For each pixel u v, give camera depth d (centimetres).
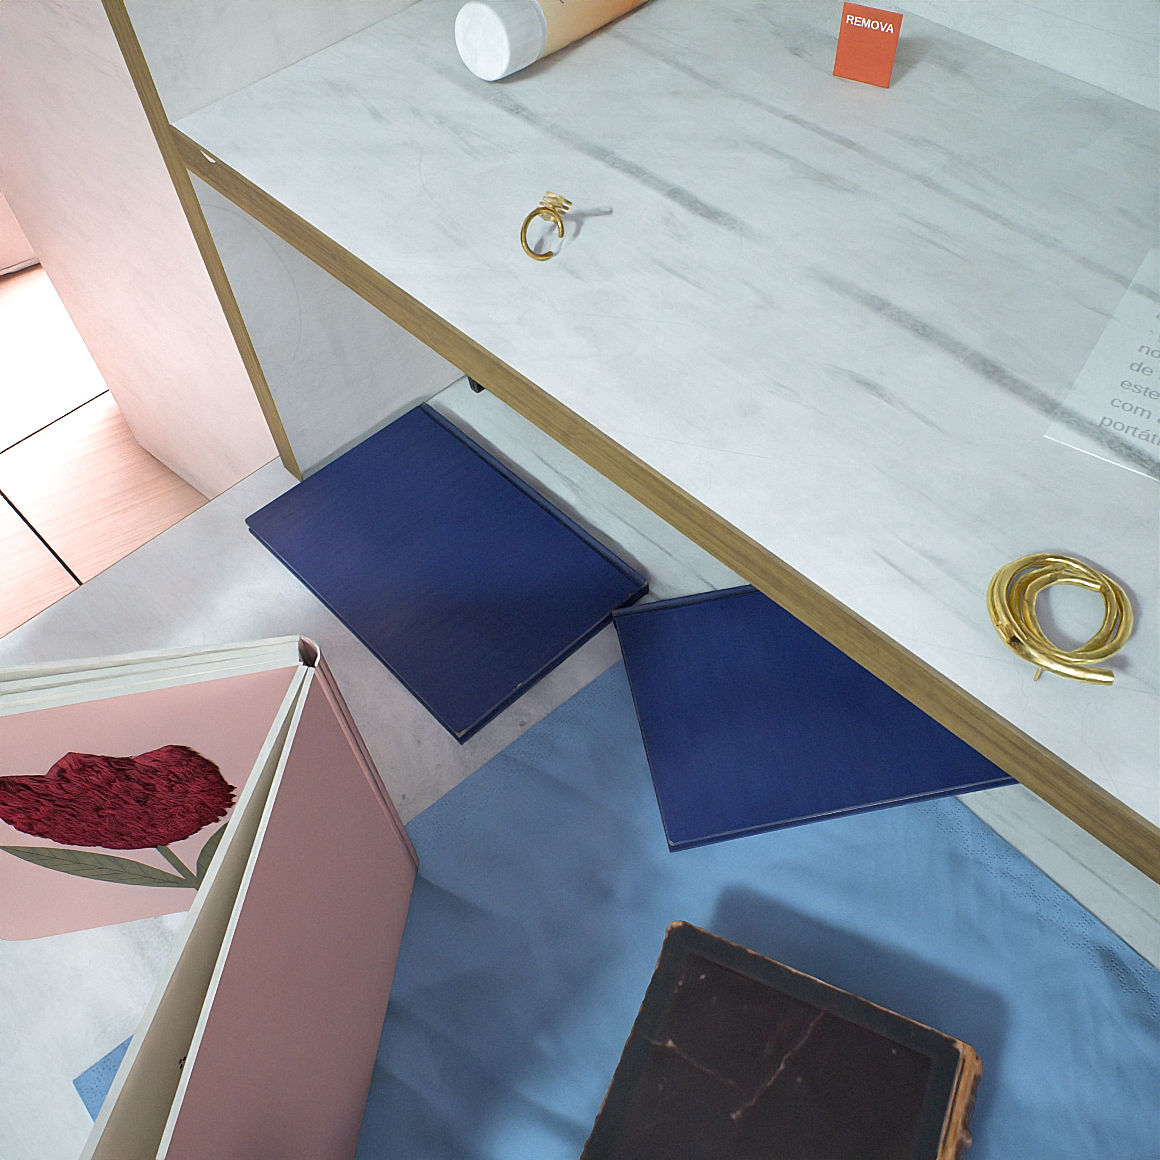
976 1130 42.3
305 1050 36.0
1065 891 47.7
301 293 55.1
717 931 47.2
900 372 34.7
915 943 46.5
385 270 38.7
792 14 48.0
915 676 29.0
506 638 55.3
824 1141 38.8
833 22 47.5
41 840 41.0
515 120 44.0
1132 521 30.8
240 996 30.3
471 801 51.2
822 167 41.3
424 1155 42.5
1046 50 44.5
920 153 41.6
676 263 38.3
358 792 39.8
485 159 42.5
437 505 60.7
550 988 46.0
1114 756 26.6
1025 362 34.7
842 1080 40.0
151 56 42.8
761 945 46.7
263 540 60.0
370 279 39.3
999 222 38.9
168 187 96.8
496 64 44.3
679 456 33.0
